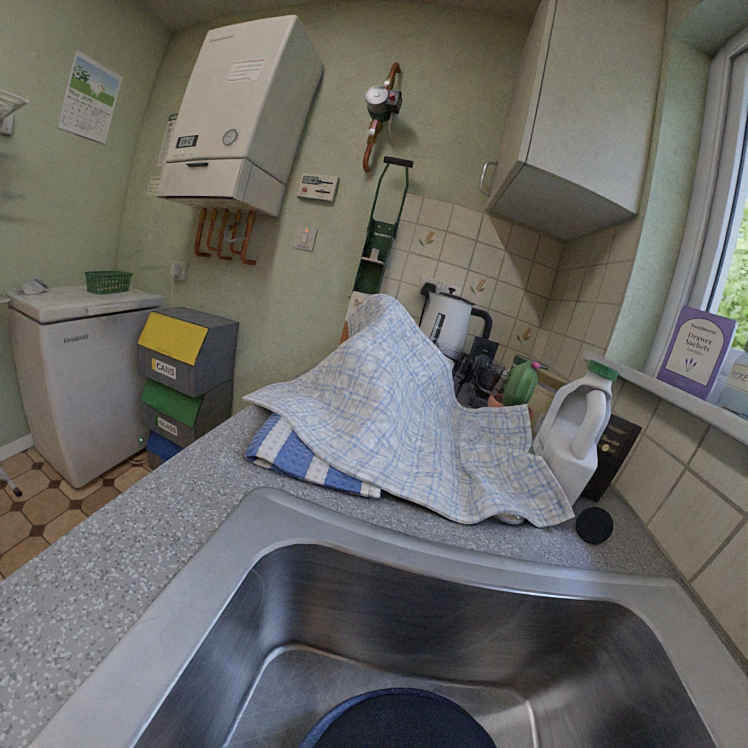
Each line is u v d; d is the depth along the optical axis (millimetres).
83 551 120
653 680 113
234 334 1151
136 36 643
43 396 714
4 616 63
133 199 1099
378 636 230
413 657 233
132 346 1056
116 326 938
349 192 938
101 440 973
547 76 383
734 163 250
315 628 244
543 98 405
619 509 329
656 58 286
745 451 174
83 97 624
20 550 536
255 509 215
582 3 283
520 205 703
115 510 160
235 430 314
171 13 645
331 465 287
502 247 894
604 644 172
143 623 100
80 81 572
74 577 103
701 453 235
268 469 271
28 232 695
